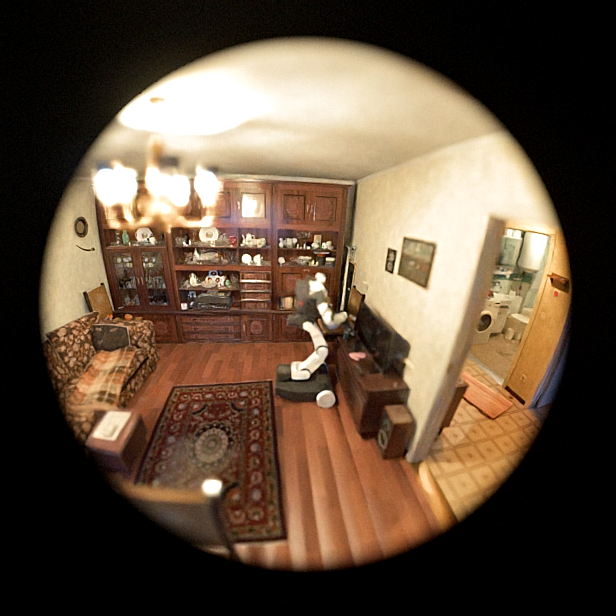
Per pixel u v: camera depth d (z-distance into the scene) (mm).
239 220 3054
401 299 2142
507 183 1020
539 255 3578
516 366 2650
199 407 2377
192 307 3505
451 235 1479
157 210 1013
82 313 2669
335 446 2052
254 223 3089
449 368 1539
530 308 4234
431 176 1650
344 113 1105
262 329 3592
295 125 1314
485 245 1225
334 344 3764
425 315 1781
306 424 2278
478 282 1306
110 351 2372
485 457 1873
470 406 2521
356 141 1549
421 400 1797
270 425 2233
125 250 2997
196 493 767
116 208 2781
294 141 1634
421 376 1813
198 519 767
